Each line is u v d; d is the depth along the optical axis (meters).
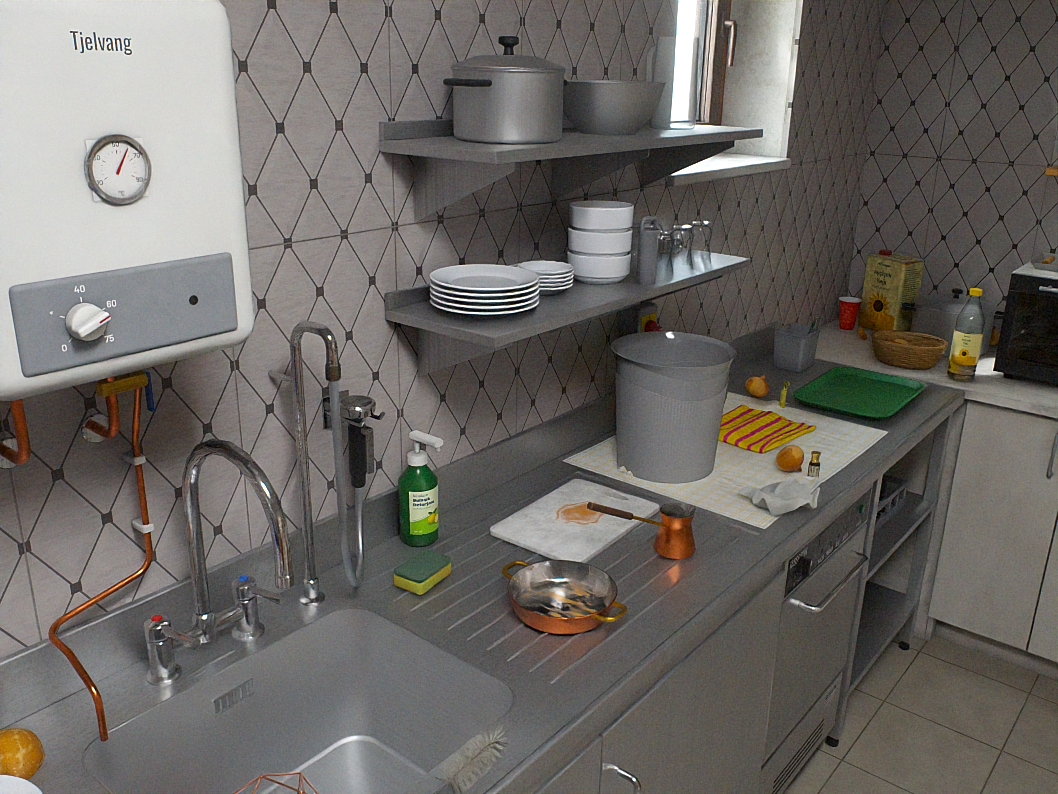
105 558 1.378
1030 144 3.056
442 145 1.525
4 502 1.244
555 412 2.208
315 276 1.564
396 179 1.656
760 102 2.888
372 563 1.742
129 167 0.997
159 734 1.358
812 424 2.470
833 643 2.335
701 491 2.065
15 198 0.917
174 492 1.444
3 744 1.220
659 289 1.927
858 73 3.172
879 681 2.890
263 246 1.471
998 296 3.231
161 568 1.457
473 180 1.595
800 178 2.995
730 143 2.105
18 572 1.280
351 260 1.617
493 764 1.249
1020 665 2.970
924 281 3.376
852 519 2.230
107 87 0.962
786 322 3.168
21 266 0.935
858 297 3.544
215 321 1.119
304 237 1.528
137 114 0.993
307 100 1.474
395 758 1.617
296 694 1.554
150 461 1.400
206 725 1.421
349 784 1.557
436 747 1.551
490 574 1.725
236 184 1.107
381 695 1.620
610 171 1.900
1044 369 2.770
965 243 3.257
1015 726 2.704
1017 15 2.990
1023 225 3.128
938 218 3.293
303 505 1.552
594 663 1.475
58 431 1.279
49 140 0.929
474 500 2.001
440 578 1.685
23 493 1.261
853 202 3.403
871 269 3.329
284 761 1.560
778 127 2.871
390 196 1.654
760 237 2.863
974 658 3.014
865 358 3.049
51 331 0.969
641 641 1.523
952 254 3.293
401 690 1.581
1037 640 2.853
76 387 1.285
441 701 1.518
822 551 2.098
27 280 0.943
